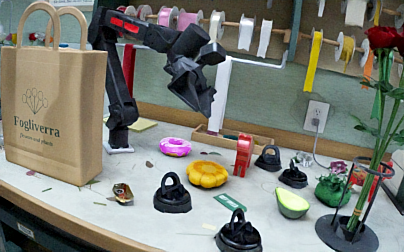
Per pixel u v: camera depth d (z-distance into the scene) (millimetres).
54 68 507
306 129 1034
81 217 470
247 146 692
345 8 761
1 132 1004
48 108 533
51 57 502
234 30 1005
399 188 692
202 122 1132
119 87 759
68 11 574
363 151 988
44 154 567
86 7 1142
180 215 538
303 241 495
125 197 535
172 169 741
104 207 518
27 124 557
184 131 1091
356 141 996
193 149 912
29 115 550
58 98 522
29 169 592
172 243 451
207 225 518
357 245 476
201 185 677
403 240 498
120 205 536
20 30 501
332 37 917
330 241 489
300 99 1018
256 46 1000
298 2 721
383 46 400
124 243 431
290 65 998
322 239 497
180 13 883
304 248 473
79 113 522
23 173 568
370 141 980
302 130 1044
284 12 941
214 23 841
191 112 1134
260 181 744
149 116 1187
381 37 391
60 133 543
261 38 824
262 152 856
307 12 919
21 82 533
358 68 918
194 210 564
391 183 756
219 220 540
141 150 837
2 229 640
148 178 670
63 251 565
